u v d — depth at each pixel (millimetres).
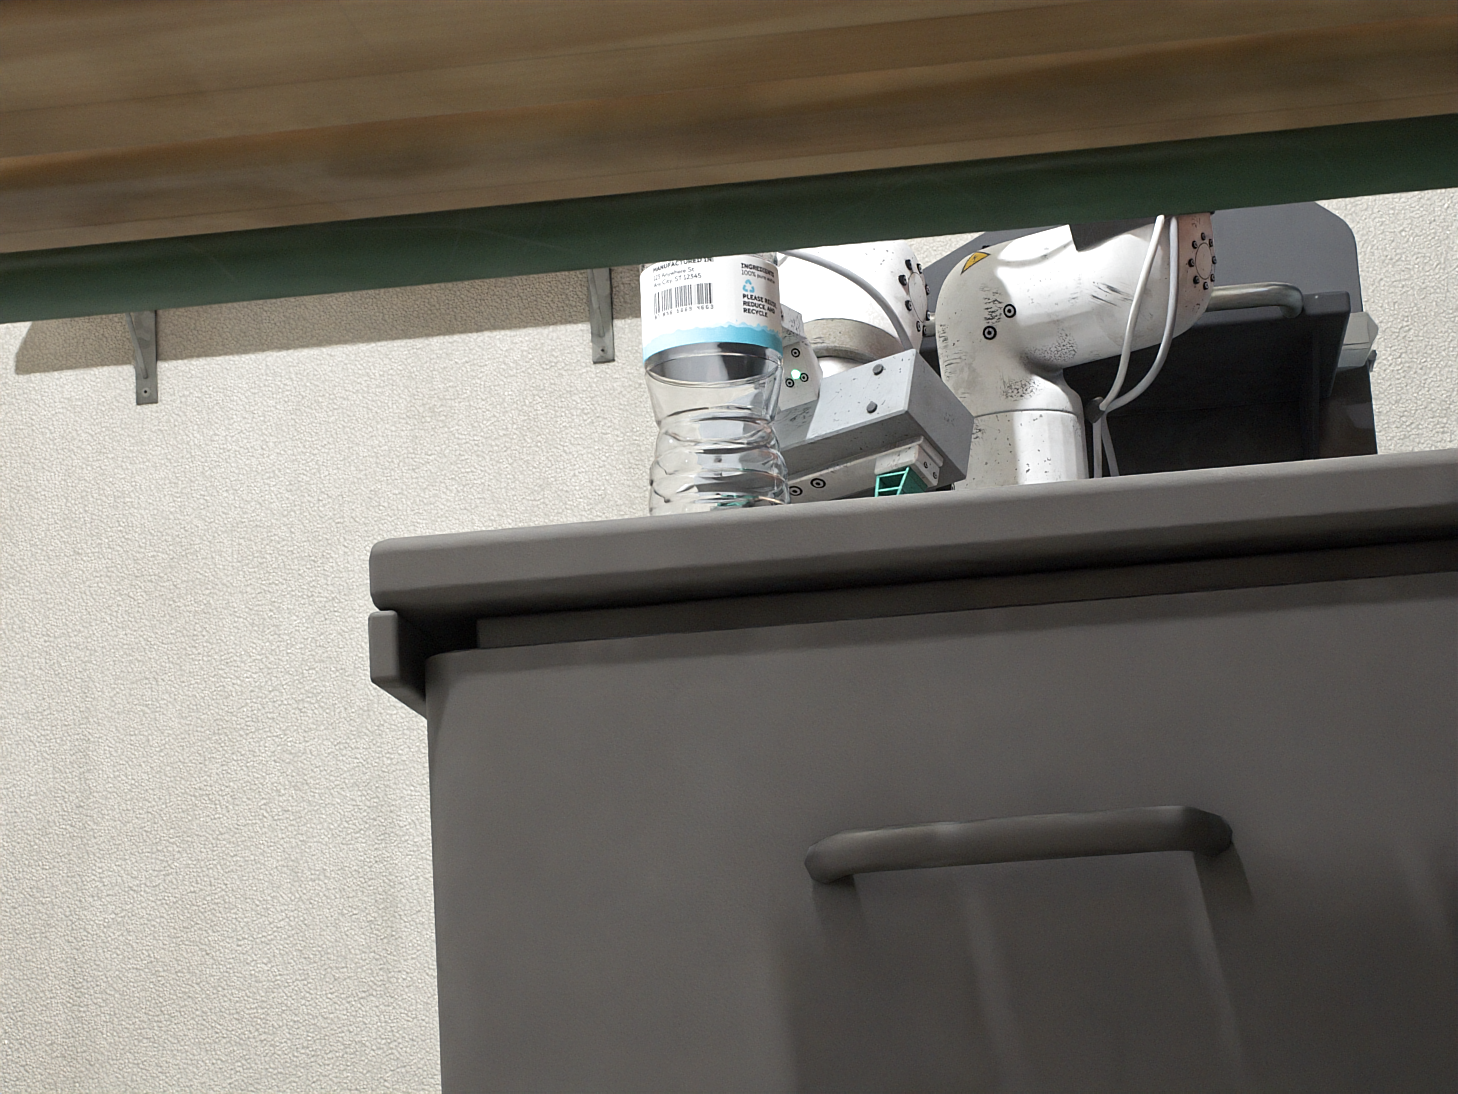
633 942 1169
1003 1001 1147
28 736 3118
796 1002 1157
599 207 415
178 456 3155
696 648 1187
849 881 1163
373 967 3030
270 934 3049
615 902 1172
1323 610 1160
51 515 3160
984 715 1169
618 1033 1163
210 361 3170
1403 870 1138
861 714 1174
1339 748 1150
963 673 1173
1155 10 385
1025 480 1817
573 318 3131
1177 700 1161
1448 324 3018
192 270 420
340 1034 3021
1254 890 1144
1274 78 410
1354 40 404
